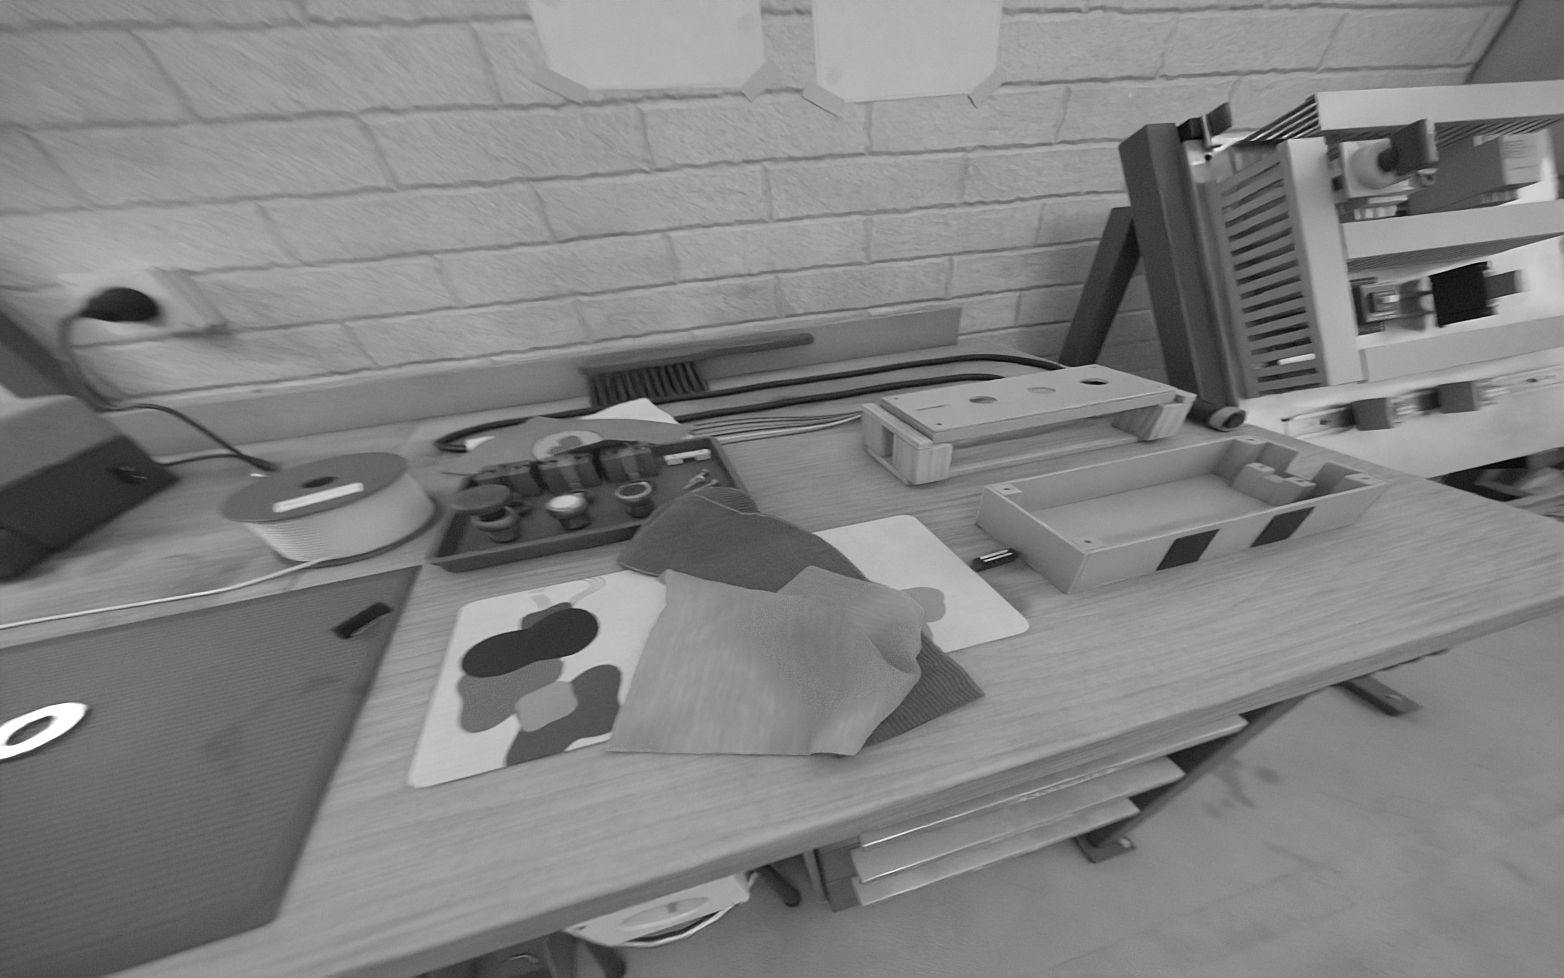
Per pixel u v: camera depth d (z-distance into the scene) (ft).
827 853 1.634
